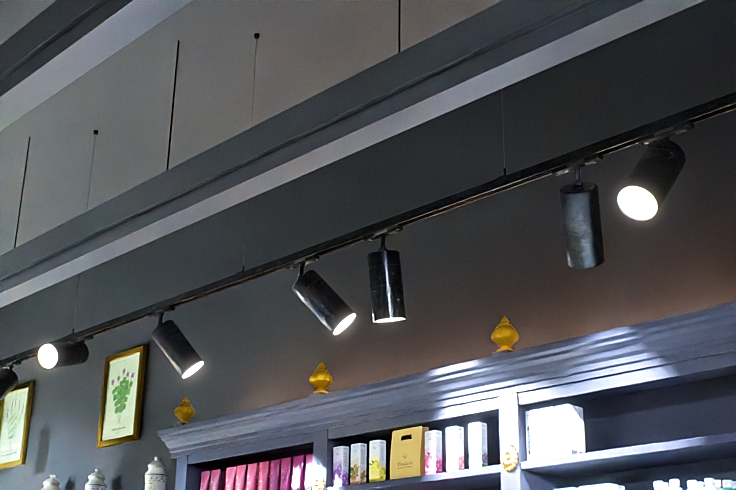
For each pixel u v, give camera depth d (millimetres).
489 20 3678
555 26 3446
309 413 5144
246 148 4566
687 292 4300
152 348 7091
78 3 3544
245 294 6487
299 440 5226
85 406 7535
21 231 7910
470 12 5108
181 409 5925
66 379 7835
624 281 4533
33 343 8371
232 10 5120
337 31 5283
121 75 5719
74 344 5672
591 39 3421
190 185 4818
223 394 6388
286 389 5974
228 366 6424
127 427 7037
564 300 4737
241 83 5785
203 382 6569
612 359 4015
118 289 7619
